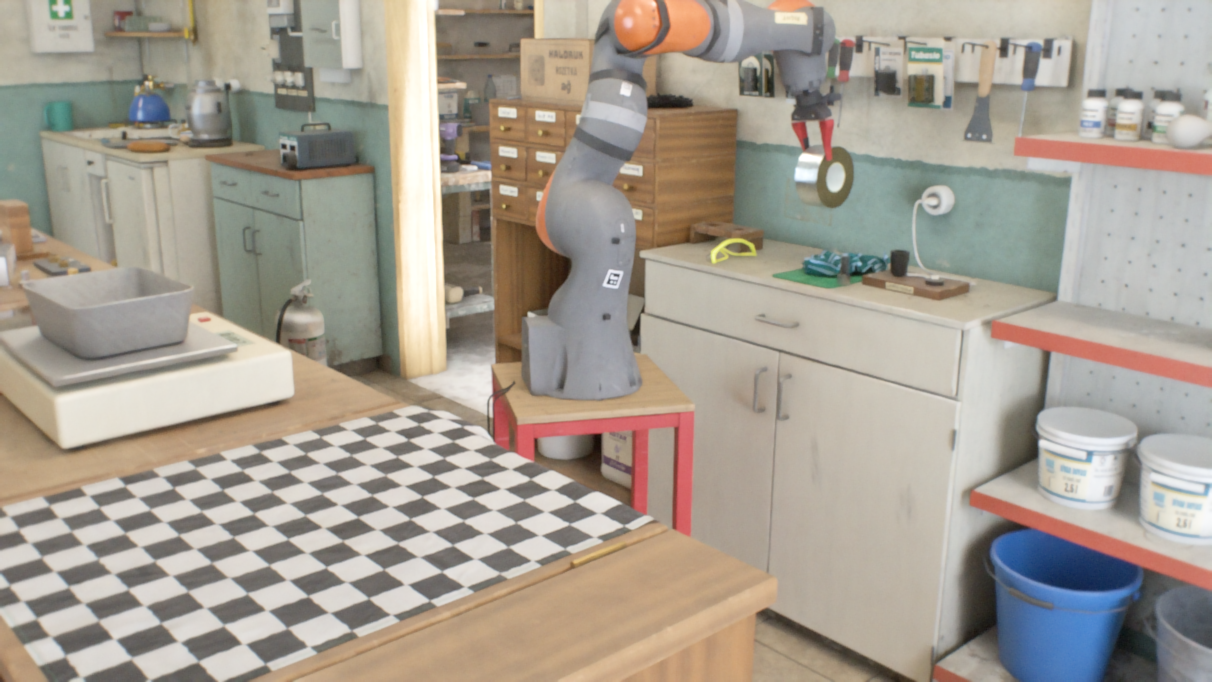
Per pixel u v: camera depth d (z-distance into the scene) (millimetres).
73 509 1229
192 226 5134
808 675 2554
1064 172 2375
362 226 4575
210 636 976
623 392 2348
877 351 2361
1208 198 2133
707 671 1061
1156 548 2033
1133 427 2195
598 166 2319
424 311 4651
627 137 2274
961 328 2193
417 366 4687
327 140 4438
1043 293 2430
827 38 2402
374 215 4601
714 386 2750
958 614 2430
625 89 2263
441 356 4758
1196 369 1916
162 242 5087
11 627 987
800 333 2512
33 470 1338
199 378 1478
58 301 1570
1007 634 2287
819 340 2474
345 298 4593
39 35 5826
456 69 7706
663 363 2875
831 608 2589
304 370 1731
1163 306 2235
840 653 2644
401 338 4637
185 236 5122
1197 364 1914
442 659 945
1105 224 2294
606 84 2272
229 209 4875
